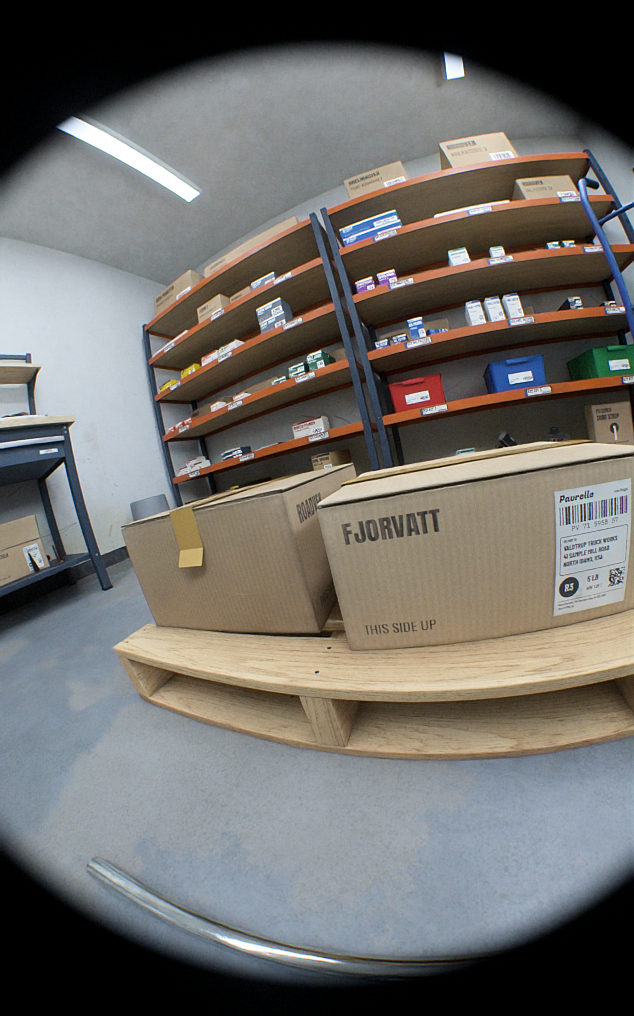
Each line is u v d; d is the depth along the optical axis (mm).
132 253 1750
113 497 1922
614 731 186
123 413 2034
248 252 1572
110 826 188
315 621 372
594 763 176
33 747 286
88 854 144
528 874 109
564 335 1408
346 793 243
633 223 904
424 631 294
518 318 1164
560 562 240
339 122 998
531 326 1263
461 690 226
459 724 283
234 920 109
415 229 1199
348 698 266
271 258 1705
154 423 2324
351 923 107
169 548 416
